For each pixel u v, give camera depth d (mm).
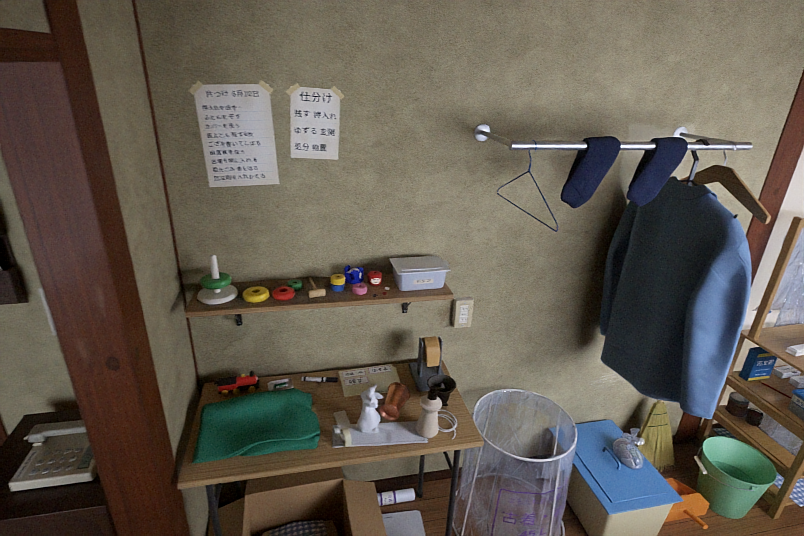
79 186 894
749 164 1837
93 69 955
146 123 1276
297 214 1533
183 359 1525
